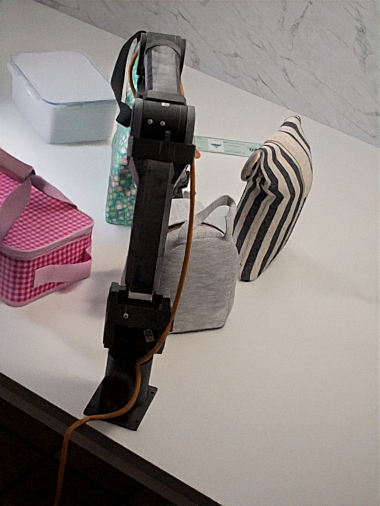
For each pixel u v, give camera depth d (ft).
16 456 8.592
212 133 8.171
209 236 5.965
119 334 5.379
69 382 5.724
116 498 8.398
